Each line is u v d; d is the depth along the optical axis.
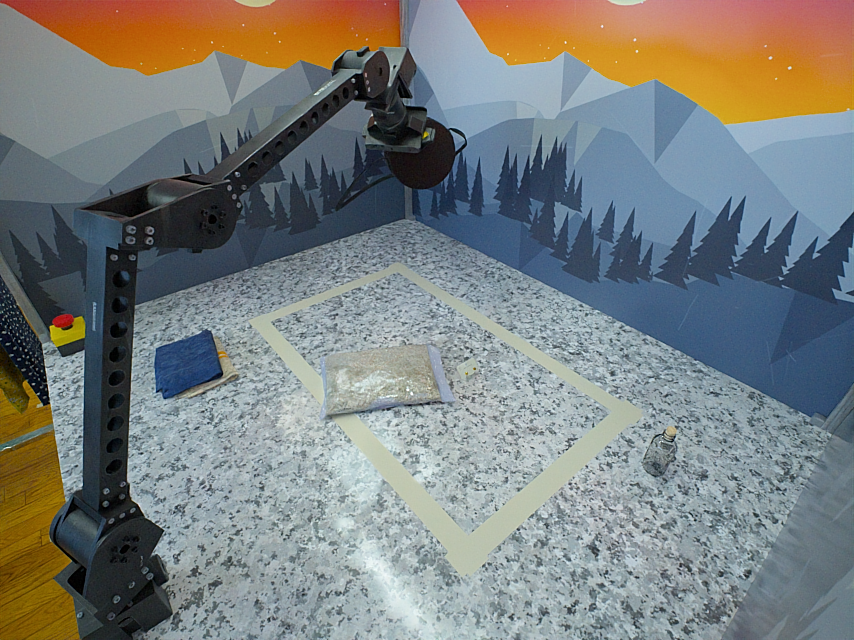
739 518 0.679
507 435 0.818
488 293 1.224
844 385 0.784
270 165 0.571
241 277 1.299
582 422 0.843
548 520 0.681
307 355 1.008
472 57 1.163
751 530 0.663
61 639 1.245
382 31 1.274
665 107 0.848
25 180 0.917
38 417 1.947
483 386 0.925
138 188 0.477
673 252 0.943
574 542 0.652
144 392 0.910
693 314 0.958
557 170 1.092
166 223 0.439
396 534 0.664
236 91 1.103
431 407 0.876
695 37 0.766
